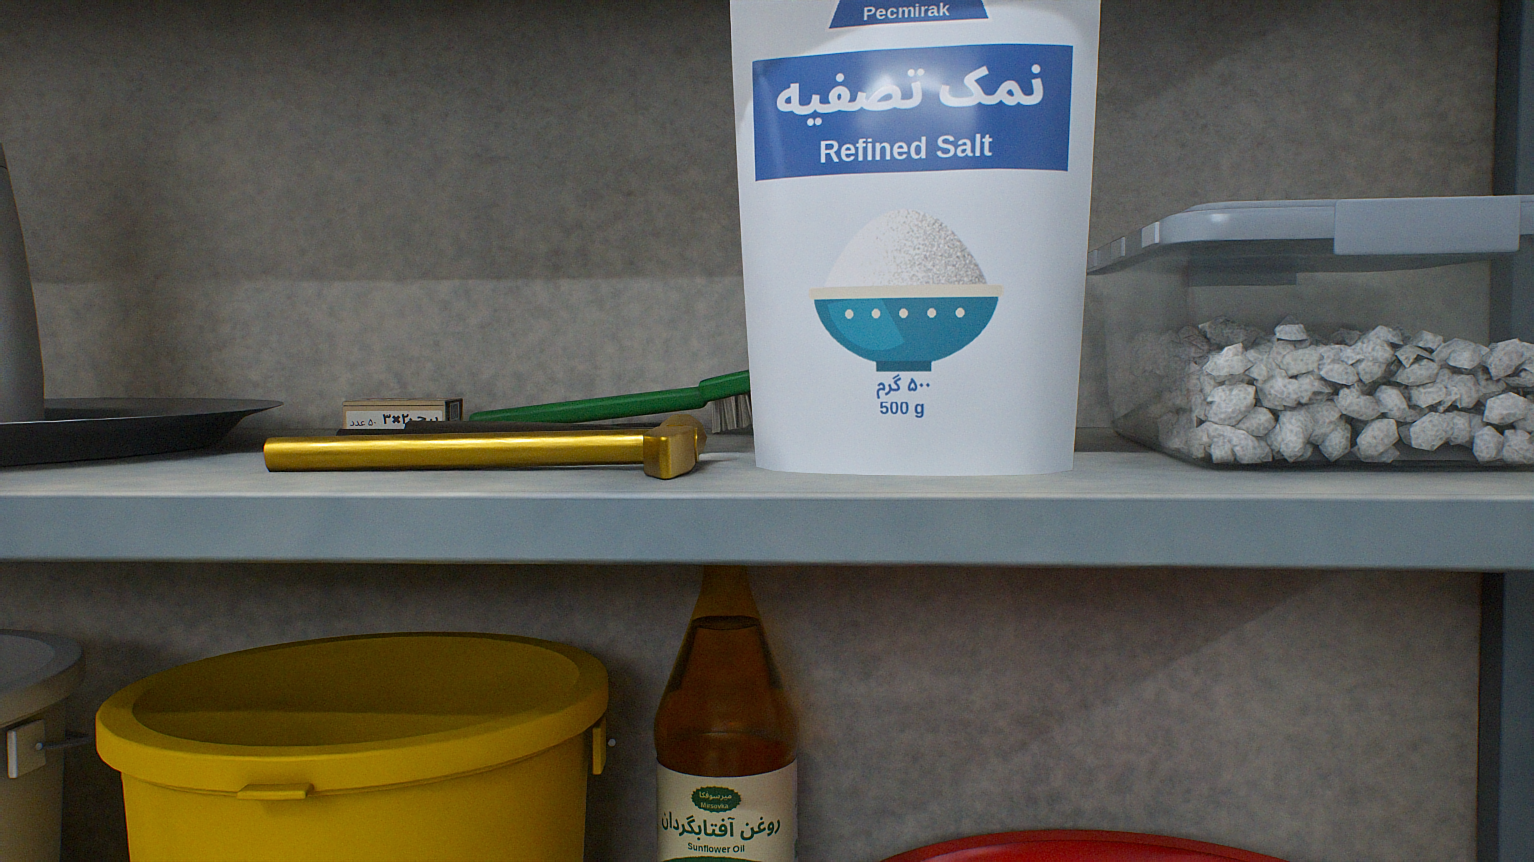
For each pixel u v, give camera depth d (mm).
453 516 500
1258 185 853
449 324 904
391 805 606
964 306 540
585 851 919
